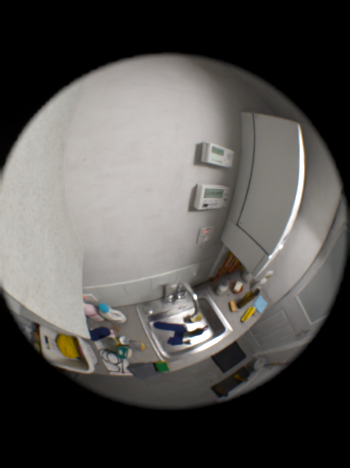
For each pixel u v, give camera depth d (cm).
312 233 29.4
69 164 19.1
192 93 15.3
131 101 14.2
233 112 22.3
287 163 17.4
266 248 36.0
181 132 26.6
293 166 15.2
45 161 7.7
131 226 39.5
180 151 30.6
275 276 67.3
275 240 31.5
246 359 47.9
